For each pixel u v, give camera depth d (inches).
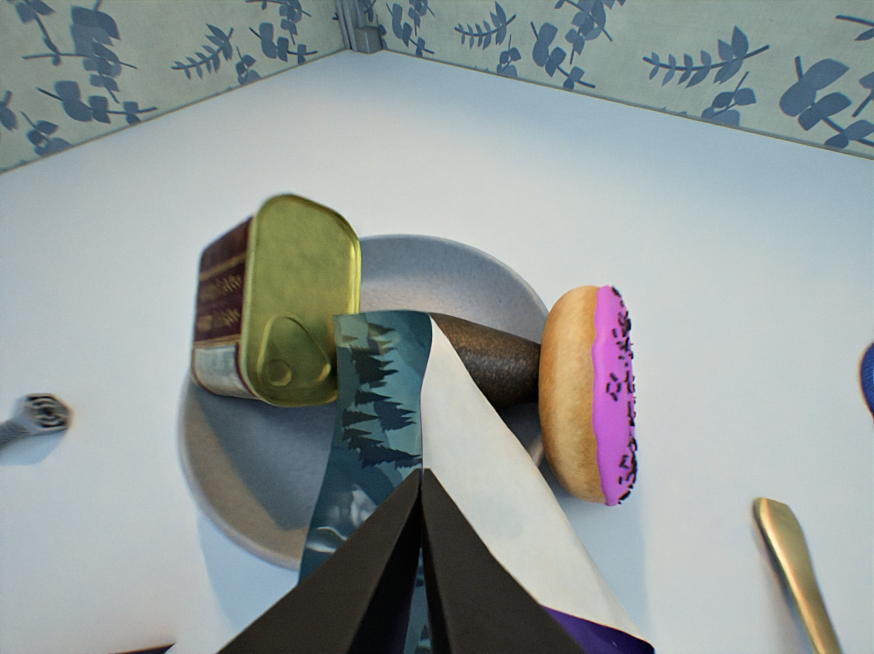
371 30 26.83
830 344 9.26
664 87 17.35
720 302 10.37
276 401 6.11
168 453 8.77
